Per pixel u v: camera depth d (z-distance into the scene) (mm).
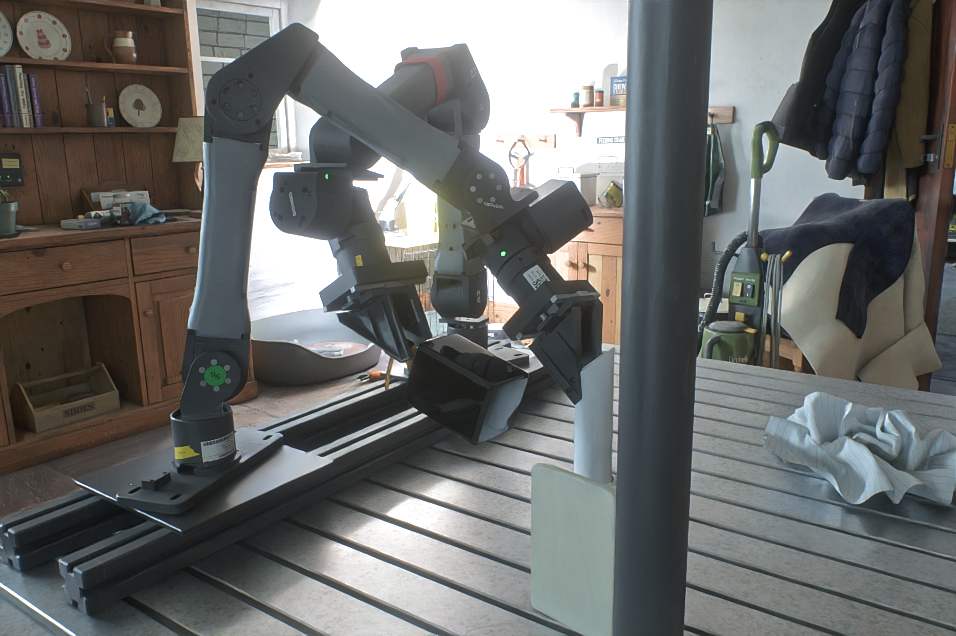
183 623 640
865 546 740
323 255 4561
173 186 3752
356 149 841
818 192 3611
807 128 3306
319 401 3665
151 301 3271
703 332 2476
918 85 3072
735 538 759
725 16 3733
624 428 189
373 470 917
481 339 1150
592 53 4212
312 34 725
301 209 782
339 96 759
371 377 3930
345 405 1039
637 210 175
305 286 4488
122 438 3239
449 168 801
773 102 3665
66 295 3003
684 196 171
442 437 1019
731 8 3709
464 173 808
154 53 3598
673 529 189
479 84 1044
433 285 1123
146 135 3618
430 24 4884
